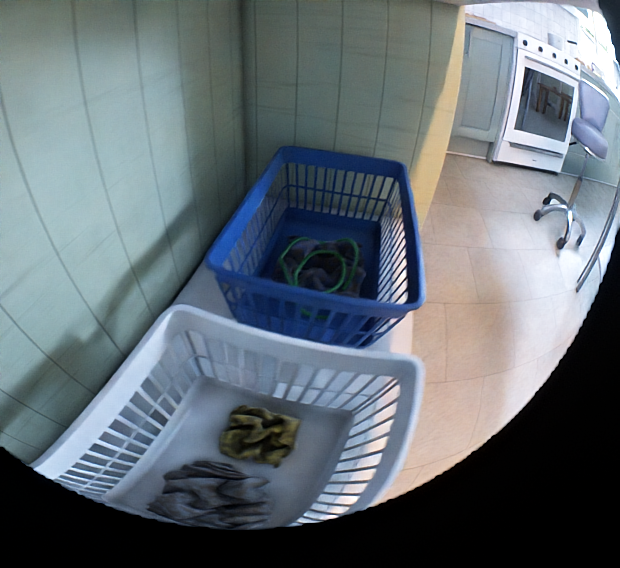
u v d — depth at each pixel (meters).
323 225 0.936
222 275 0.484
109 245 0.478
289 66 0.890
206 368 0.502
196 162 0.751
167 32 0.554
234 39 0.856
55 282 0.357
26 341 0.282
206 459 0.285
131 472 0.206
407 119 0.806
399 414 0.213
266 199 1.101
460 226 1.000
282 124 0.979
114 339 0.486
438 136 0.781
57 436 0.251
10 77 0.269
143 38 0.493
